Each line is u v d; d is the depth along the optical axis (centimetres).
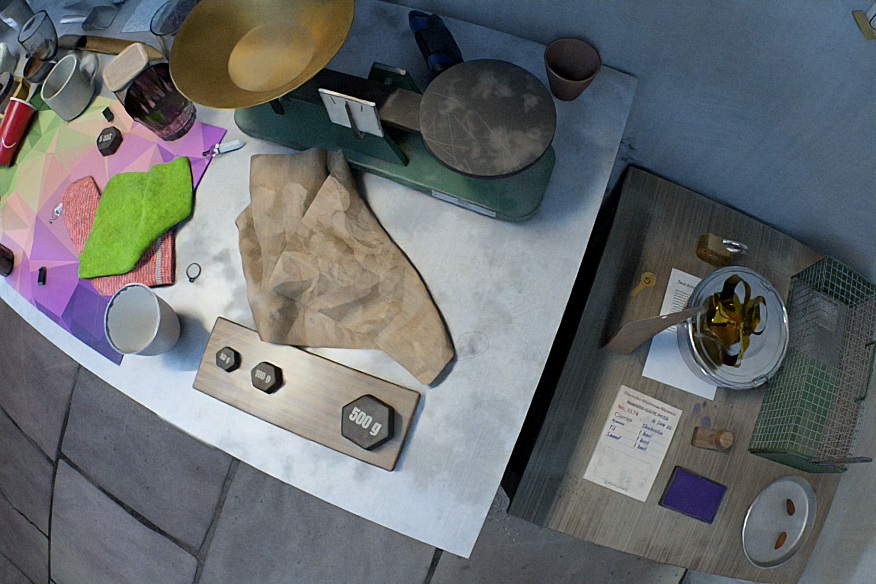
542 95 56.0
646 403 83.4
